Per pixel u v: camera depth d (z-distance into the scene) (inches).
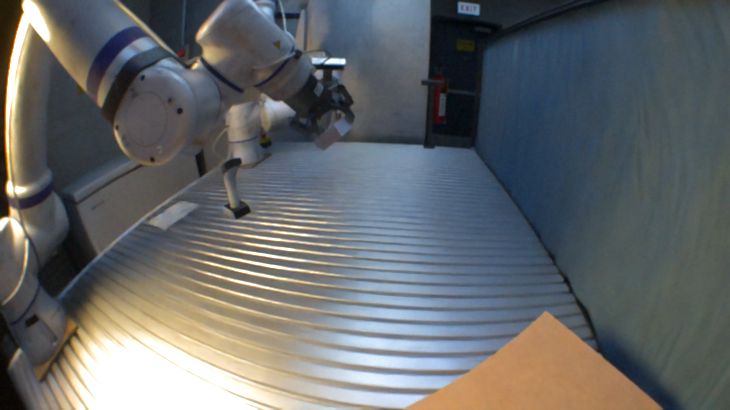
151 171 48.73
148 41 5.89
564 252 19.64
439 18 112.55
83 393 4.50
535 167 26.92
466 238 25.15
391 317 16.57
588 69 15.03
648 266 9.48
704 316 4.27
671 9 4.53
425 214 29.32
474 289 18.83
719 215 4.31
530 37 25.13
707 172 5.10
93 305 11.74
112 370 7.66
